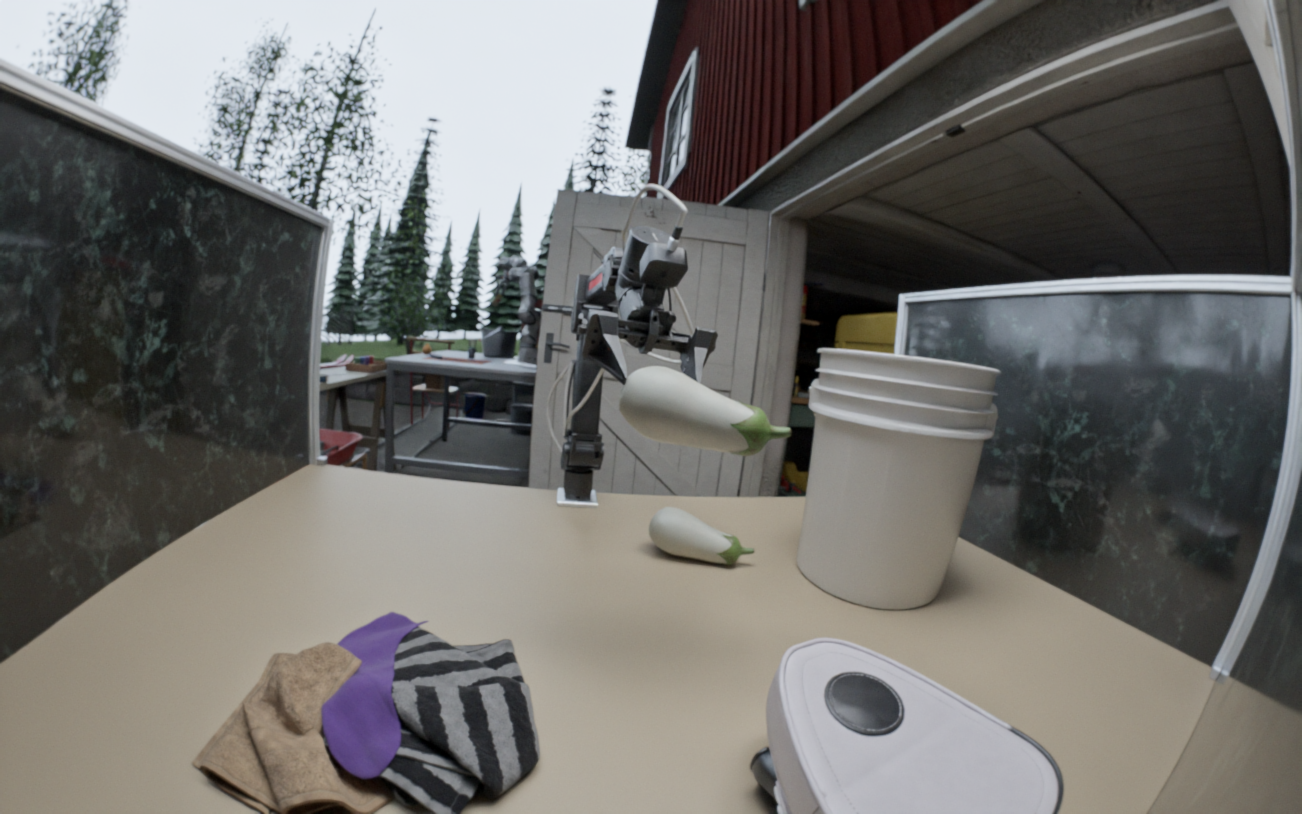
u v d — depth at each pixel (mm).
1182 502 318
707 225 2152
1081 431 549
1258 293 174
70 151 119
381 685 260
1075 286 562
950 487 511
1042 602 499
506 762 243
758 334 2280
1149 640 294
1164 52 277
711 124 3352
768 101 2163
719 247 2184
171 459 392
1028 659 371
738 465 2244
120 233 253
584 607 518
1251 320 195
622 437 2230
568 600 529
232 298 526
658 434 426
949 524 522
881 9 1168
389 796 194
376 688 256
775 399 2326
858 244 2770
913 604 532
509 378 2471
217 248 467
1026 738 179
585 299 840
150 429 349
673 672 410
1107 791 111
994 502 728
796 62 1824
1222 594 180
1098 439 511
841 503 583
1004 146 1130
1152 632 300
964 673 376
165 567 317
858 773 190
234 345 545
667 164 5232
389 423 2355
